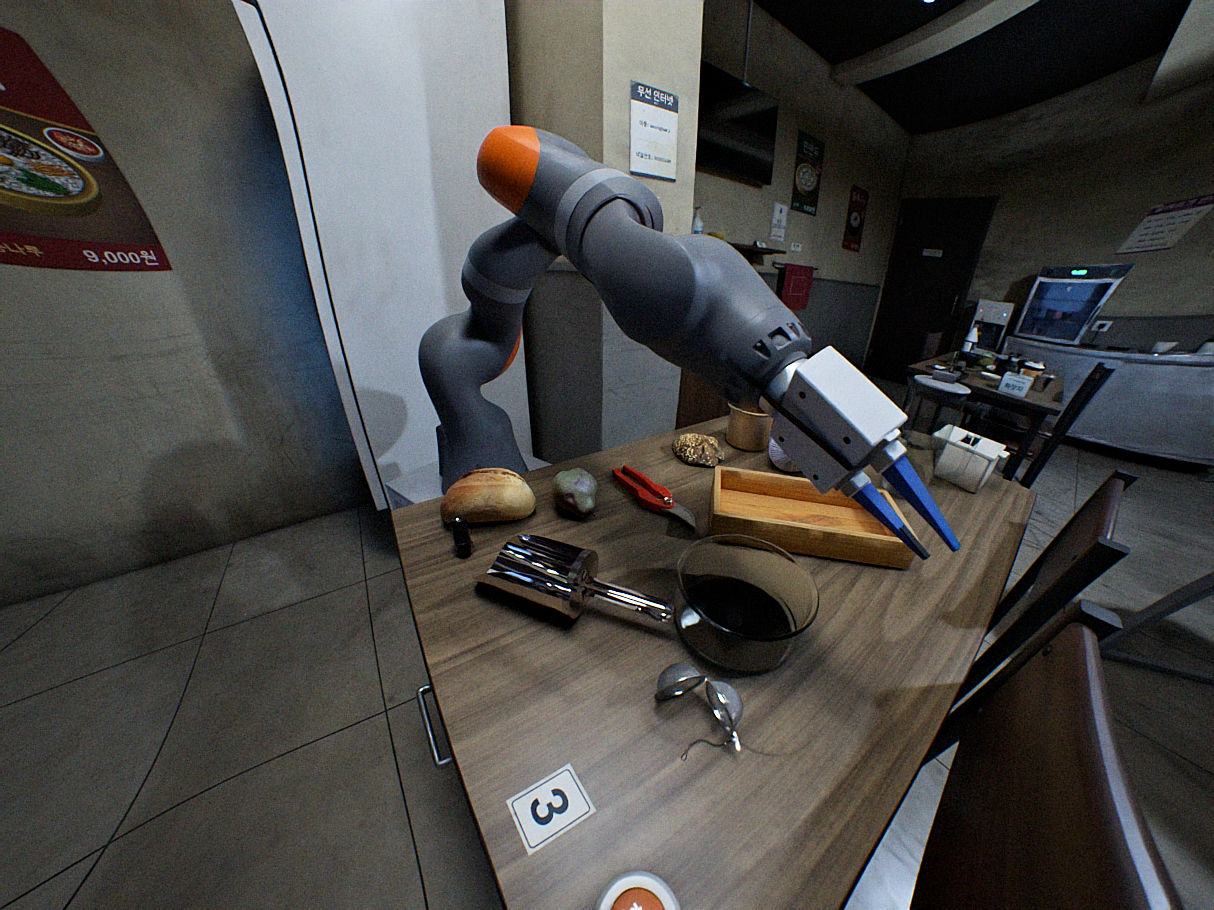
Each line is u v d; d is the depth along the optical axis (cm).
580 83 74.4
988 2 166.1
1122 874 14.5
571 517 61.1
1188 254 221.6
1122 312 243.4
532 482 70.4
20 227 89.6
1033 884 16.6
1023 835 18.3
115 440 115.4
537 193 44.4
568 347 113.3
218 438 135.6
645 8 65.2
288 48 67.2
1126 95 226.5
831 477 30.4
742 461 78.6
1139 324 239.1
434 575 49.0
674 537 56.8
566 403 124.6
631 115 74.8
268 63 66.8
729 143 200.4
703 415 244.1
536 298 123.1
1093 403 240.6
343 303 96.7
